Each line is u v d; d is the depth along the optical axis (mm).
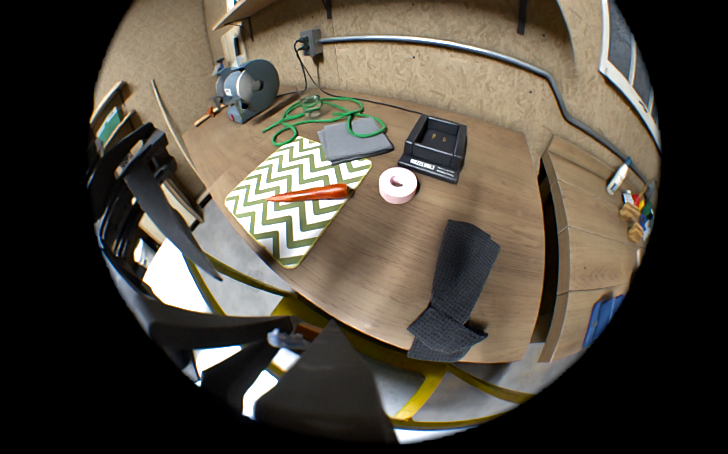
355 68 641
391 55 545
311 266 228
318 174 367
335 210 301
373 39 516
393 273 220
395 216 293
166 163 71
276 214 293
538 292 143
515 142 432
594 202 229
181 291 125
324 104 634
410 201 314
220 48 983
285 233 265
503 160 378
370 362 414
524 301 142
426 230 269
